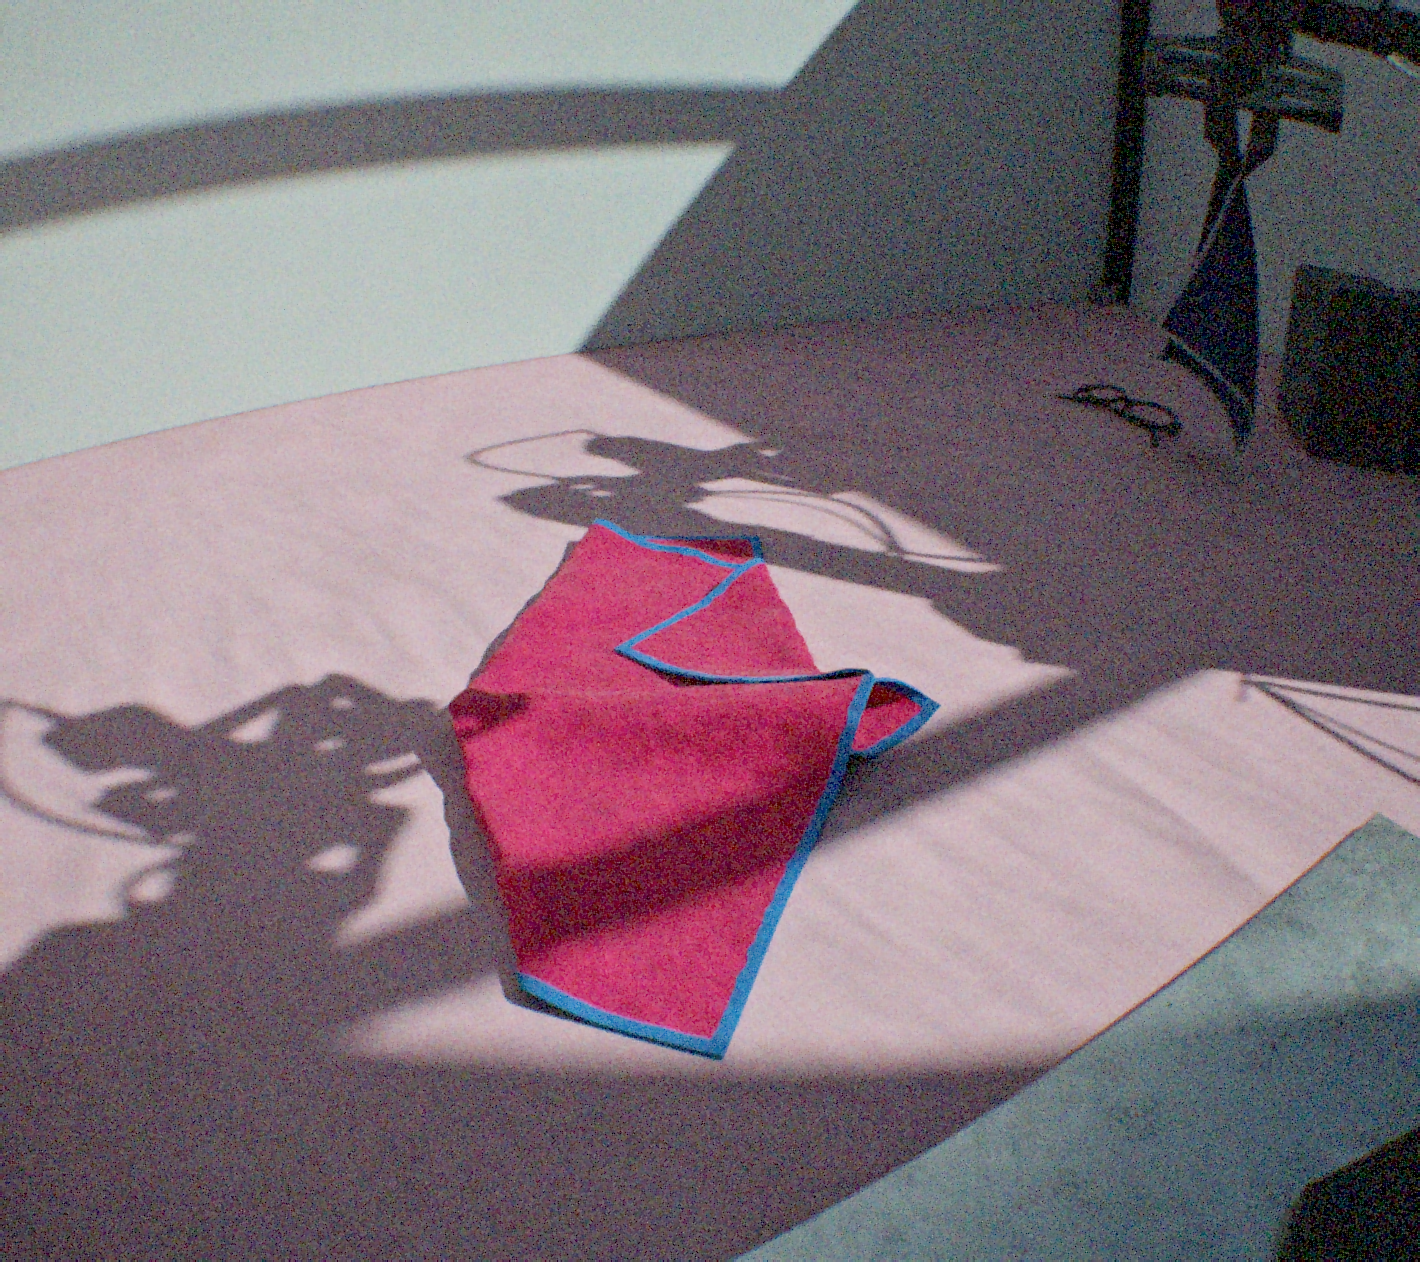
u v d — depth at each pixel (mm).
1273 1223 248
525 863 388
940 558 660
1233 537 708
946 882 404
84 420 832
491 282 993
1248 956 348
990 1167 278
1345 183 1096
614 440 838
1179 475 815
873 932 381
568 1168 289
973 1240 256
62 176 733
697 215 1078
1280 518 746
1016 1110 297
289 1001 339
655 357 1060
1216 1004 329
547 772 455
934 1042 334
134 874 388
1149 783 458
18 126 691
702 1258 263
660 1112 309
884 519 711
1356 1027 311
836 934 380
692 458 804
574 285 1041
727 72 1022
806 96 1082
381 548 660
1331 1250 227
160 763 455
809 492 750
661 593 601
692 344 1109
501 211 967
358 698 510
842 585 625
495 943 372
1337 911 364
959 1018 343
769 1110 311
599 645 552
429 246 945
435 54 865
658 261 1078
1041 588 628
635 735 467
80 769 446
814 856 418
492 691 500
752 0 998
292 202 858
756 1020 344
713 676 510
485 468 782
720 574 625
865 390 975
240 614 581
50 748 459
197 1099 297
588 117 970
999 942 375
